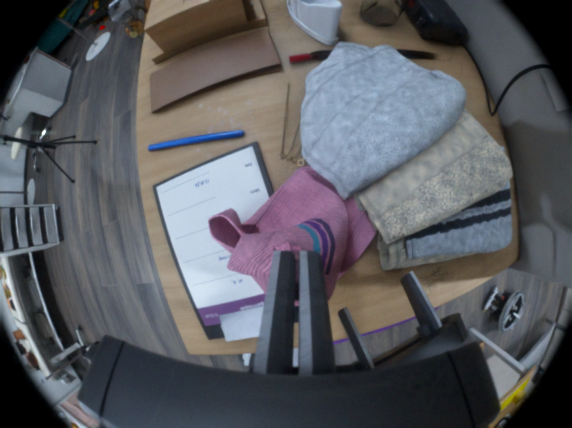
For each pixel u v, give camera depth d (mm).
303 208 247
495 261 265
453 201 183
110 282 1266
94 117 1236
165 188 285
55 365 1056
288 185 245
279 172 279
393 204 215
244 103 279
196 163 285
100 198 1247
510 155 255
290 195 246
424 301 158
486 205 207
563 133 102
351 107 219
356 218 259
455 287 271
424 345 130
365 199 235
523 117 191
